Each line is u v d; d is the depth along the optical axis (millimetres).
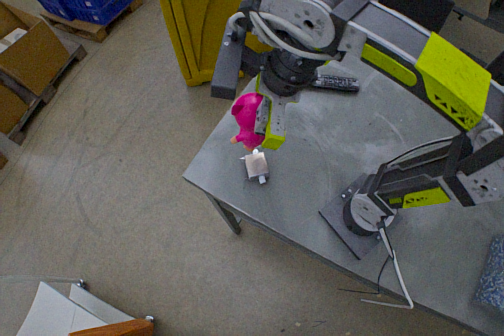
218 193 639
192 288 1348
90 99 1777
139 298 1319
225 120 704
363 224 527
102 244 1419
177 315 1294
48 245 1397
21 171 1586
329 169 656
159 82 1796
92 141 1652
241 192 640
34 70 1514
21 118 1591
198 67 1627
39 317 880
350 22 219
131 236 1440
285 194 637
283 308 1312
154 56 1888
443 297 537
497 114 186
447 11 1015
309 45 269
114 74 1848
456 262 565
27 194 1520
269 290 1346
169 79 1802
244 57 343
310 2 221
